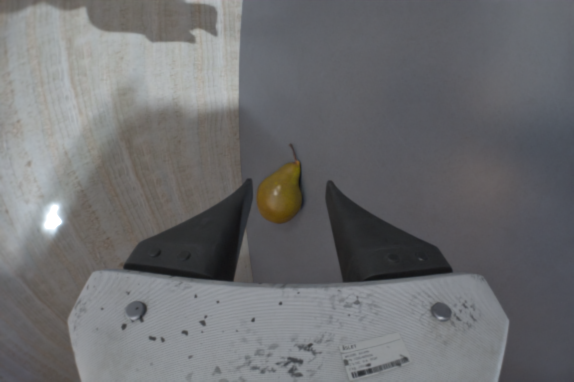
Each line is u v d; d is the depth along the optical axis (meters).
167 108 0.340
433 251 0.078
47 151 0.192
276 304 0.050
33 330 0.175
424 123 0.240
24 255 0.175
